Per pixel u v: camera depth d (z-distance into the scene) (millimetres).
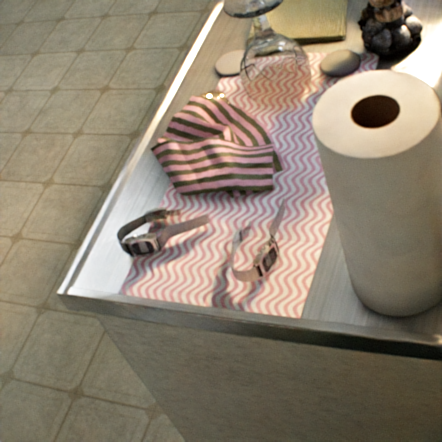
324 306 797
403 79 653
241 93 1061
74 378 1950
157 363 970
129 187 999
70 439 1830
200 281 862
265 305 817
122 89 2725
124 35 2966
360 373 820
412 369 779
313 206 890
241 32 1163
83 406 1886
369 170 613
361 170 616
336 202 681
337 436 973
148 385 1038
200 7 2950
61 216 2370
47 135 2670
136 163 1026
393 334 748
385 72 665
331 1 1142
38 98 2844
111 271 911
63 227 2335
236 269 860
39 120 2746
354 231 688
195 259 886
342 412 911
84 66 2898
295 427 991
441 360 747
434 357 747
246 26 1170
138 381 1893
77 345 2019
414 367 774
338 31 1091
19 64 3054
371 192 633
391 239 673
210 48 1156
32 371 2001
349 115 641
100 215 973
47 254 2277
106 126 2607
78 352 2003
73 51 2996
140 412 1832
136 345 947
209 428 1093
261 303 820
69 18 3188
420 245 685
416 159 610
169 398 1051
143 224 935
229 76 1092
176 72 1132
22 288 2213
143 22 2992
